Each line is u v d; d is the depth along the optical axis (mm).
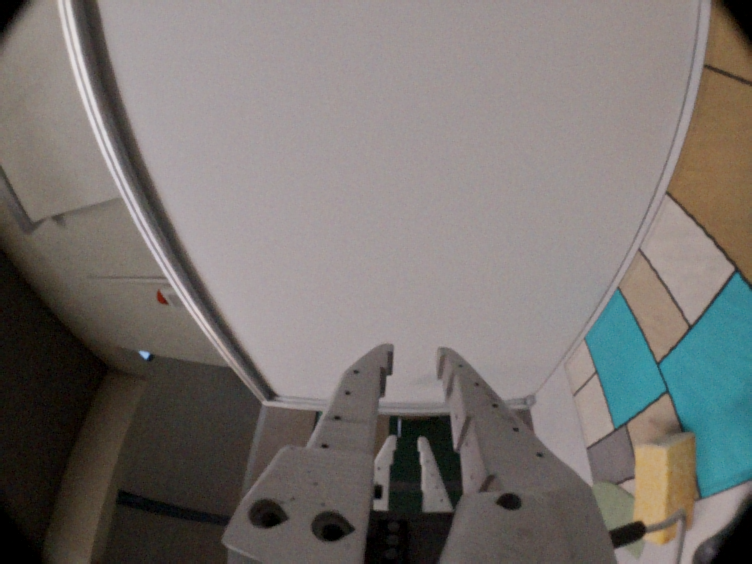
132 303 996
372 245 320
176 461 3325
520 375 499
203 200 291
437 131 232
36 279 996
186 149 250
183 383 3832
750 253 113
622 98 180
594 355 359
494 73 192
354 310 396
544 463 52
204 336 1093
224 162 260
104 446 1239
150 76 194
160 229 316
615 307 317
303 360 501
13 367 871
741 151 108
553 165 238
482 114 217
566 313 375
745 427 95
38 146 404
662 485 142
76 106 359
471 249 314
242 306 411
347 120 231
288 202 290
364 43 186
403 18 170
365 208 290
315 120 232
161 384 3351
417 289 361
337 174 266
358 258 334
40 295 1111
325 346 463
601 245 291
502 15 158
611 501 239
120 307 1033
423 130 232
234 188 281
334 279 359
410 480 2138
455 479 2101
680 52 130
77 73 161
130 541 1980
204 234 324
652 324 243
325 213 297
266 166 263
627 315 291
